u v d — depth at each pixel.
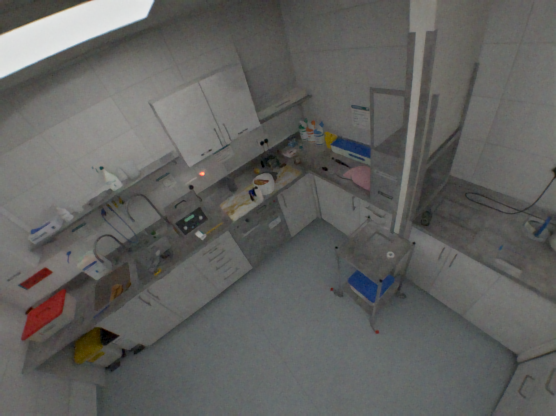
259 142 2.531
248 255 2.410
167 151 2.017
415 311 1.809
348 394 1.528
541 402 0.855
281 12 2.006
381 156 1.371
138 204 2.064
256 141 2.535
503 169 1.278
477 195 1.476
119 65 1.509
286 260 2.623
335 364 1.705
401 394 1.430
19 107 1.270
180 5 1.223
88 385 1.884
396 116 1.735
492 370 1.350
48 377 1.598
